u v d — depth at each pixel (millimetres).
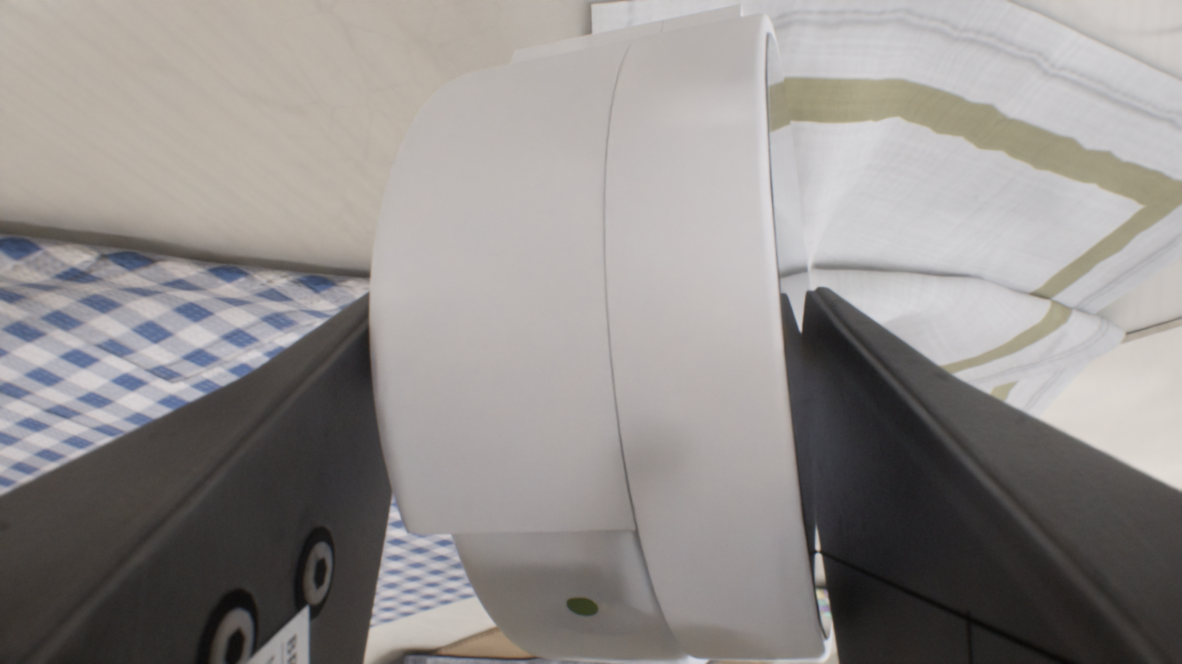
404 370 81
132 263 187
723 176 74
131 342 222
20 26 146
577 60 95
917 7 158
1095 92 181
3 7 142
